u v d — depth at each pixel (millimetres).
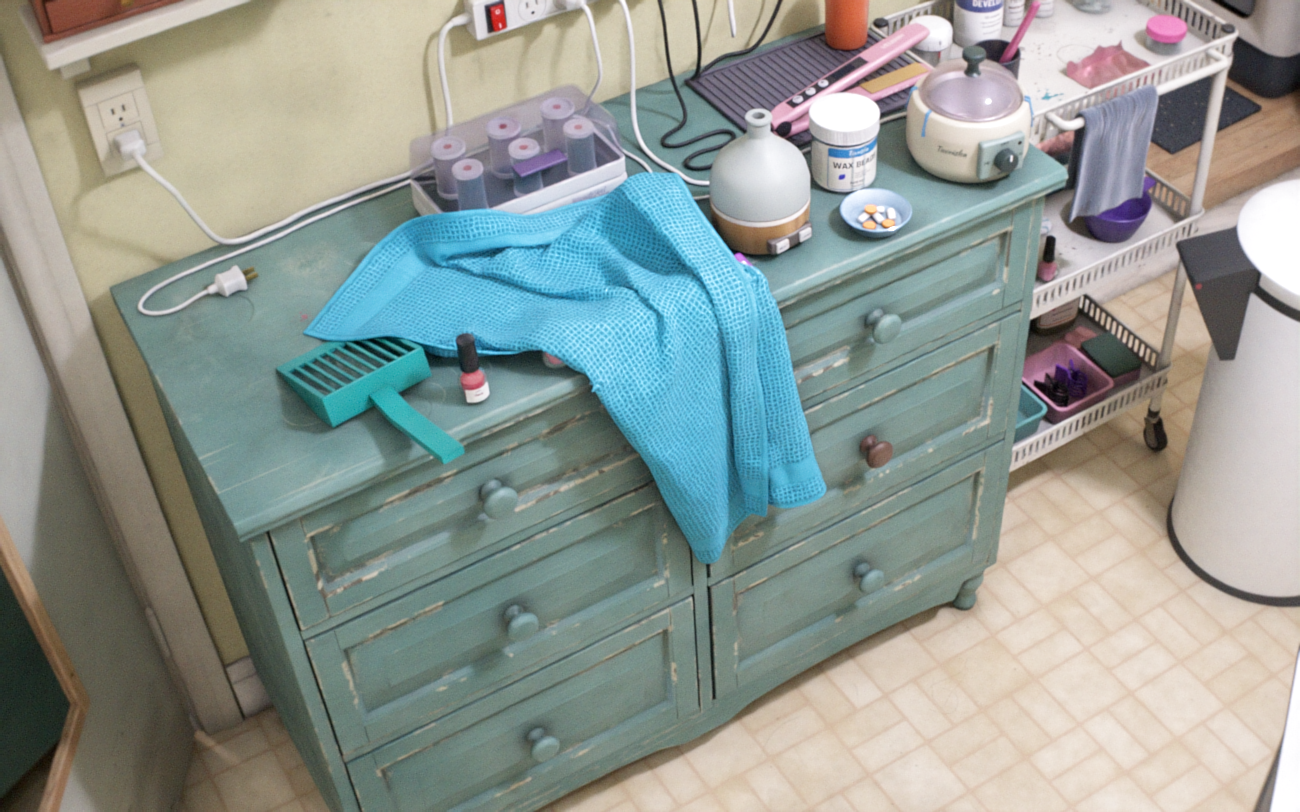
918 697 2350
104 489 1993
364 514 1654
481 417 1632
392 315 1752
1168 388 2808
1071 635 2418
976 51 1833
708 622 2086
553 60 1997
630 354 1684
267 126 1834
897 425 2051
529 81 1996
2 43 1601
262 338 1740
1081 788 2217
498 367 1686
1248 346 2187
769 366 1796
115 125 1704
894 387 1999
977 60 1828
